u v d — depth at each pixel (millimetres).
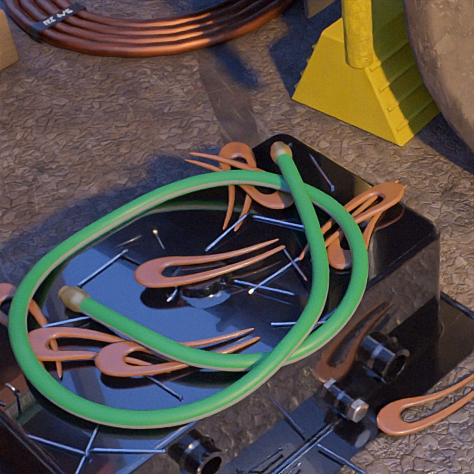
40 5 1699
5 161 1437
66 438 911
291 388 1024
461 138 1369
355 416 1100
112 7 1728
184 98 1549
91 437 909
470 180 1426
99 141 1472
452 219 1368
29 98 1542
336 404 1104
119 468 890
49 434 914
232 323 1012
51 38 1627
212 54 1633
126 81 1578
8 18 1698
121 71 1596
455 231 1351
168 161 1443
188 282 1028
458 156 1463
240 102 1543
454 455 1101
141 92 1558
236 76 1591
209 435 954
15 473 1021
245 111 1528
